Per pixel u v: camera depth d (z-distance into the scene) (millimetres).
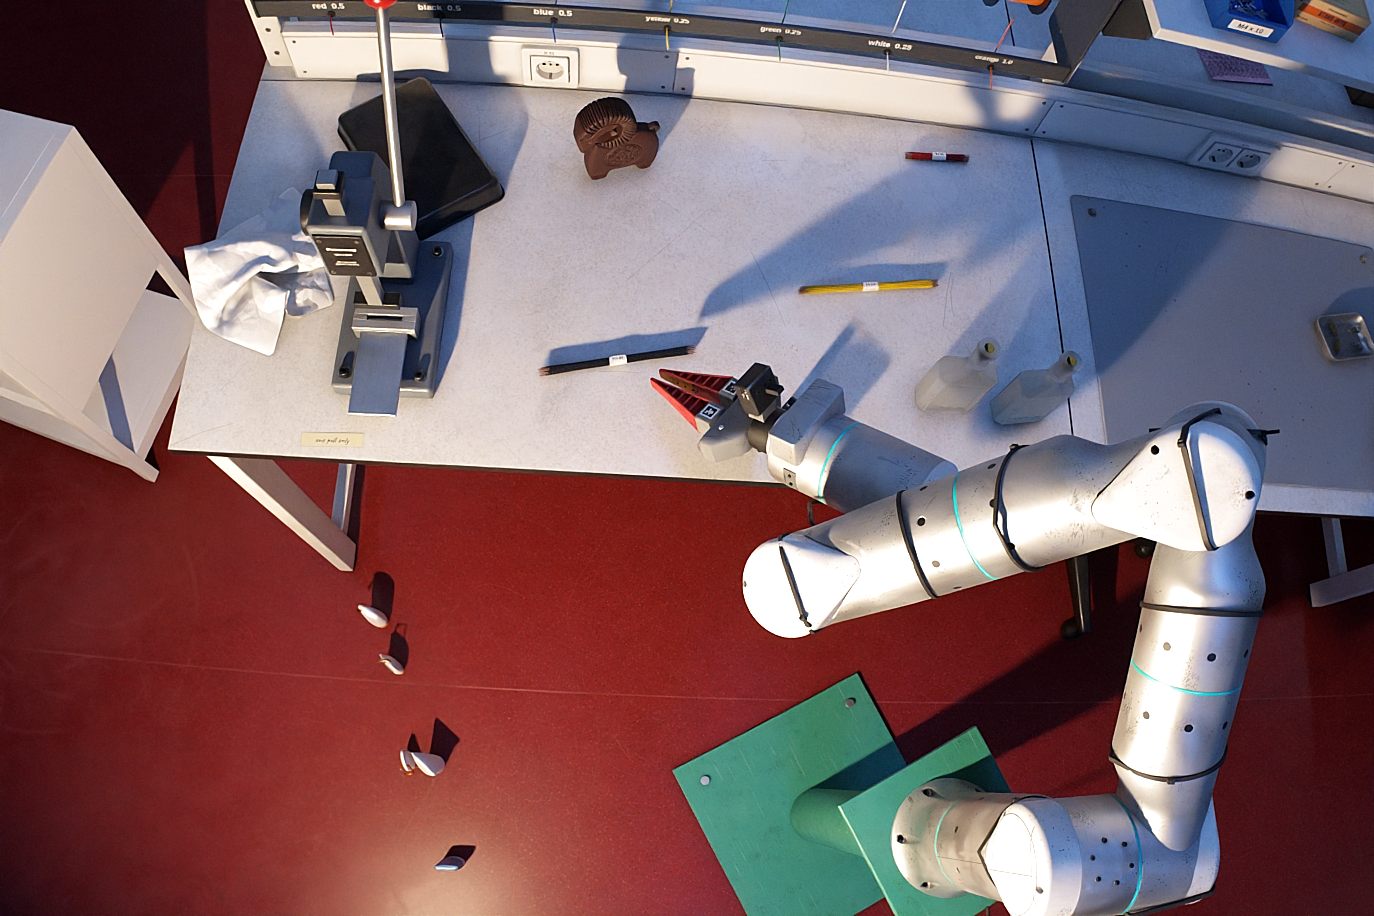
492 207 1270
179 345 1974
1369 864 1993
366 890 1798
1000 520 770
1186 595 741
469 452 1163
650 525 2088
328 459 1147
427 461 1154
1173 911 1927
